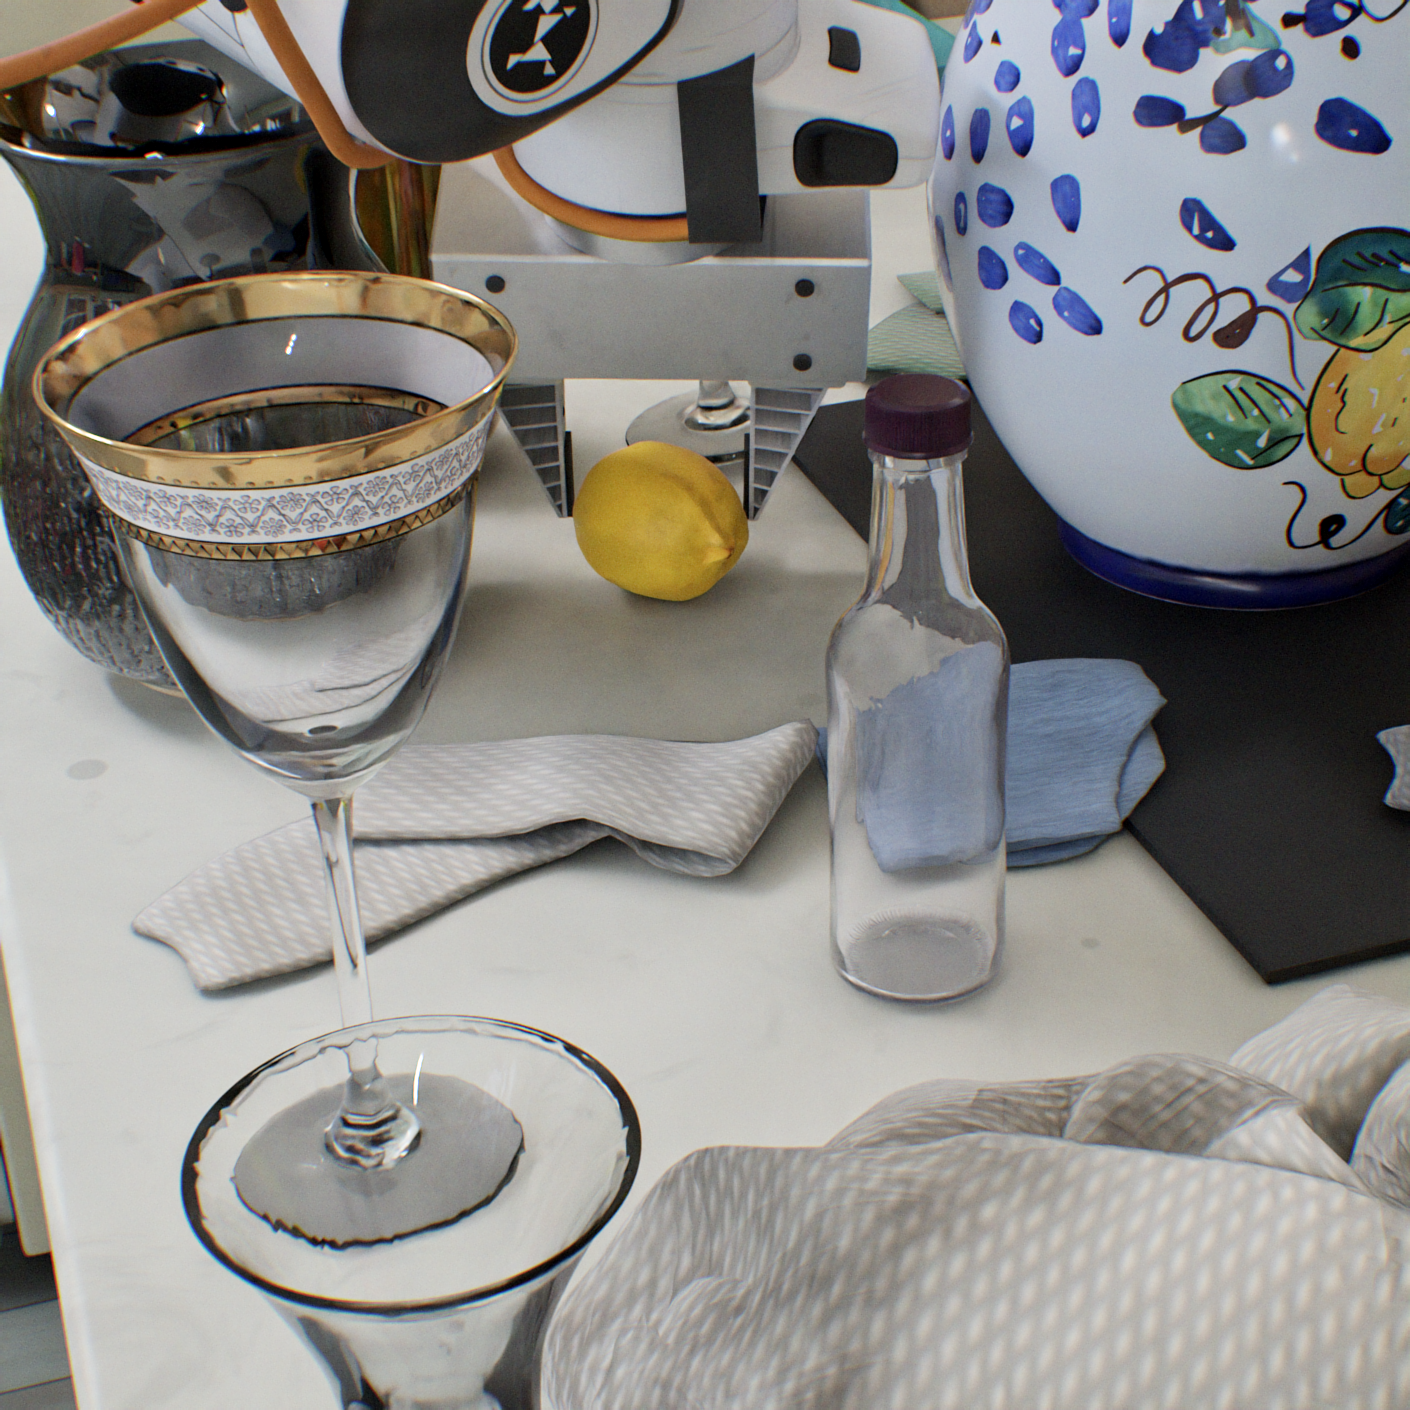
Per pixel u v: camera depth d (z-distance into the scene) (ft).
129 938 2.572
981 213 2.832
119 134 2.934
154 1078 2.381
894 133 2.659
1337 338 2.696
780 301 2.810
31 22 5.043
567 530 3.306
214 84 2.961
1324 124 2.624
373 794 2.731
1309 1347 1.626
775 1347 1.742
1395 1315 1.646
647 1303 1.883
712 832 2.602
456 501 1.889
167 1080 2.378
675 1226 1.918
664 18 2.431
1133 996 2.432
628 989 2.470
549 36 2.338
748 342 2.848
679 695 2.940
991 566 3.137
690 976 2.484
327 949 2.524
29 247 4.263
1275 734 2.783
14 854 2.710
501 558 3.246
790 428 3.029
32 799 2.801
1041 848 2.631
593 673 2.990
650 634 3.064
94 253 2.722
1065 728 2.759
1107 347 2.770
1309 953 2.446
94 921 2.600
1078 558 3.127
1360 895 2.523
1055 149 2.732
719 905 2.583
